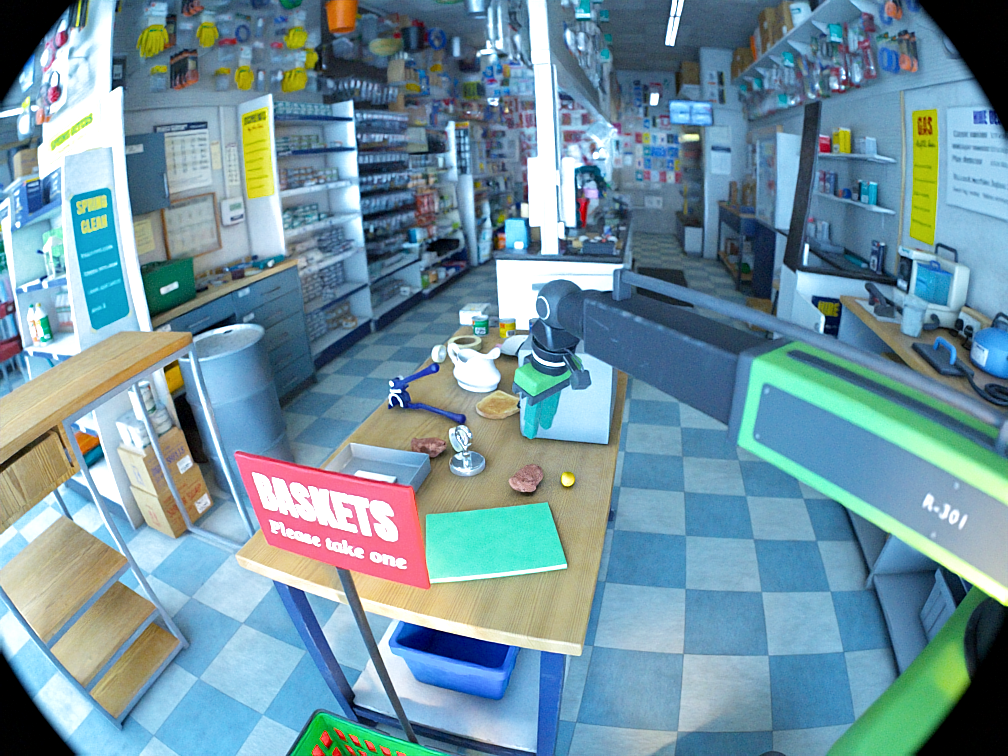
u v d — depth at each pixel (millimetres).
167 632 1332
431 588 754
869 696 991
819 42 2746
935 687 205
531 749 957
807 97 3342
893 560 1327
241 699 1196
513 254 2842
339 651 1429
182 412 2417
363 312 4315
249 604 1590
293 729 1125
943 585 1008
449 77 5835
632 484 2223
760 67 4166
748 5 3544
